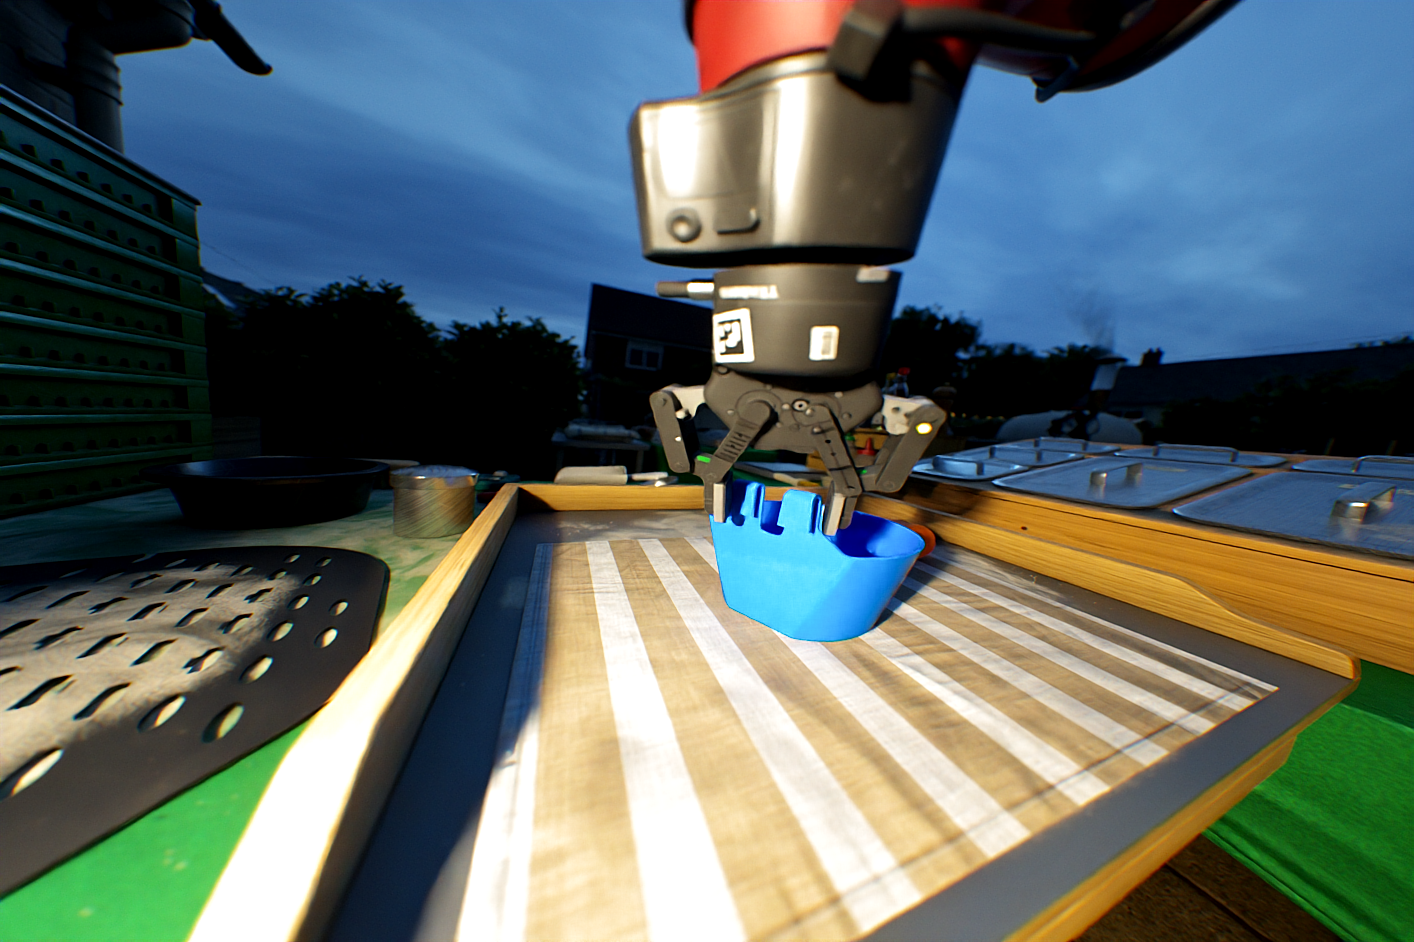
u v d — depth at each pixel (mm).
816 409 167
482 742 148
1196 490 475
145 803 124
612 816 124
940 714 182
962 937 101
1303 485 474
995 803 139
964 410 27070
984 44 95
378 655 142
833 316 131
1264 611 337
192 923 100
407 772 134
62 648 190
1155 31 132
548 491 489
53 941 95
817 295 127
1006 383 24443
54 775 130
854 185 108
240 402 2646
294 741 154
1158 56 141
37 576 254
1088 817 138
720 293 146
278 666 190
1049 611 309
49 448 375
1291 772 252
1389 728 223
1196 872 664
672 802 130
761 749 154
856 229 115
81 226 391
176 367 497
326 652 203
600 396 9848
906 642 244
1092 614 313
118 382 428
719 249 131
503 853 111
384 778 119
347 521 422
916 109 101
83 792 126
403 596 273
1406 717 228
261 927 79
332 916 94
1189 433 15579
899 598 311
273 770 141
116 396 432
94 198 393
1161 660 248
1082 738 174
